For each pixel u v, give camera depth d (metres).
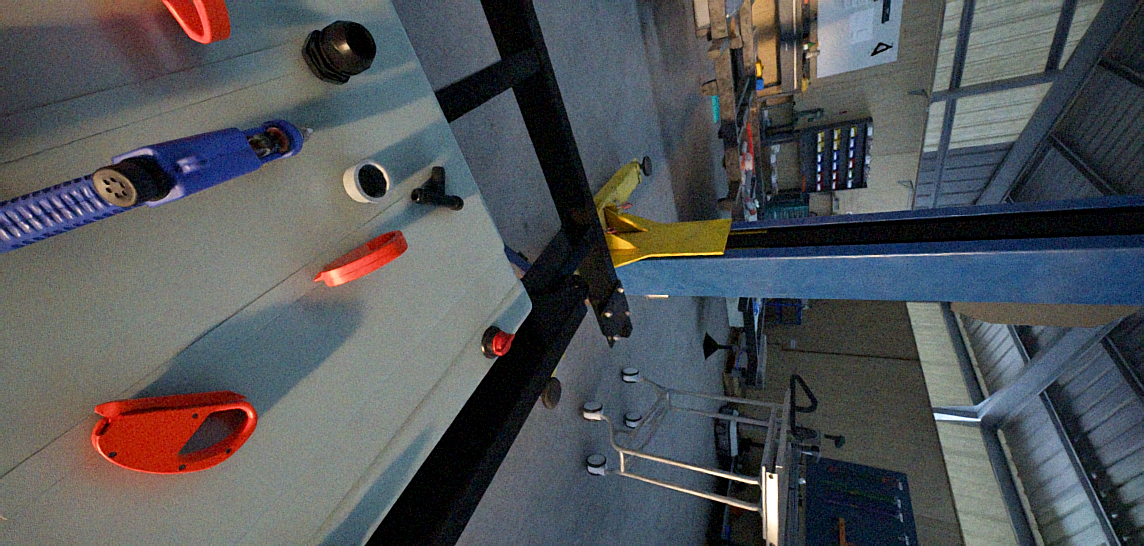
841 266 1.408
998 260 1.199
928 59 5.367
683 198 3.763
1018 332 5.207
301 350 0.408
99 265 0.292
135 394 0.307
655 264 1.743
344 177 0.441
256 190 0.374
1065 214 1.283
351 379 0.453
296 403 0.404
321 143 0.423
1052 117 5.326
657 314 3.126
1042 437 4.536
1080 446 4.071
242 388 0.366
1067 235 1.313
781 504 1.754
